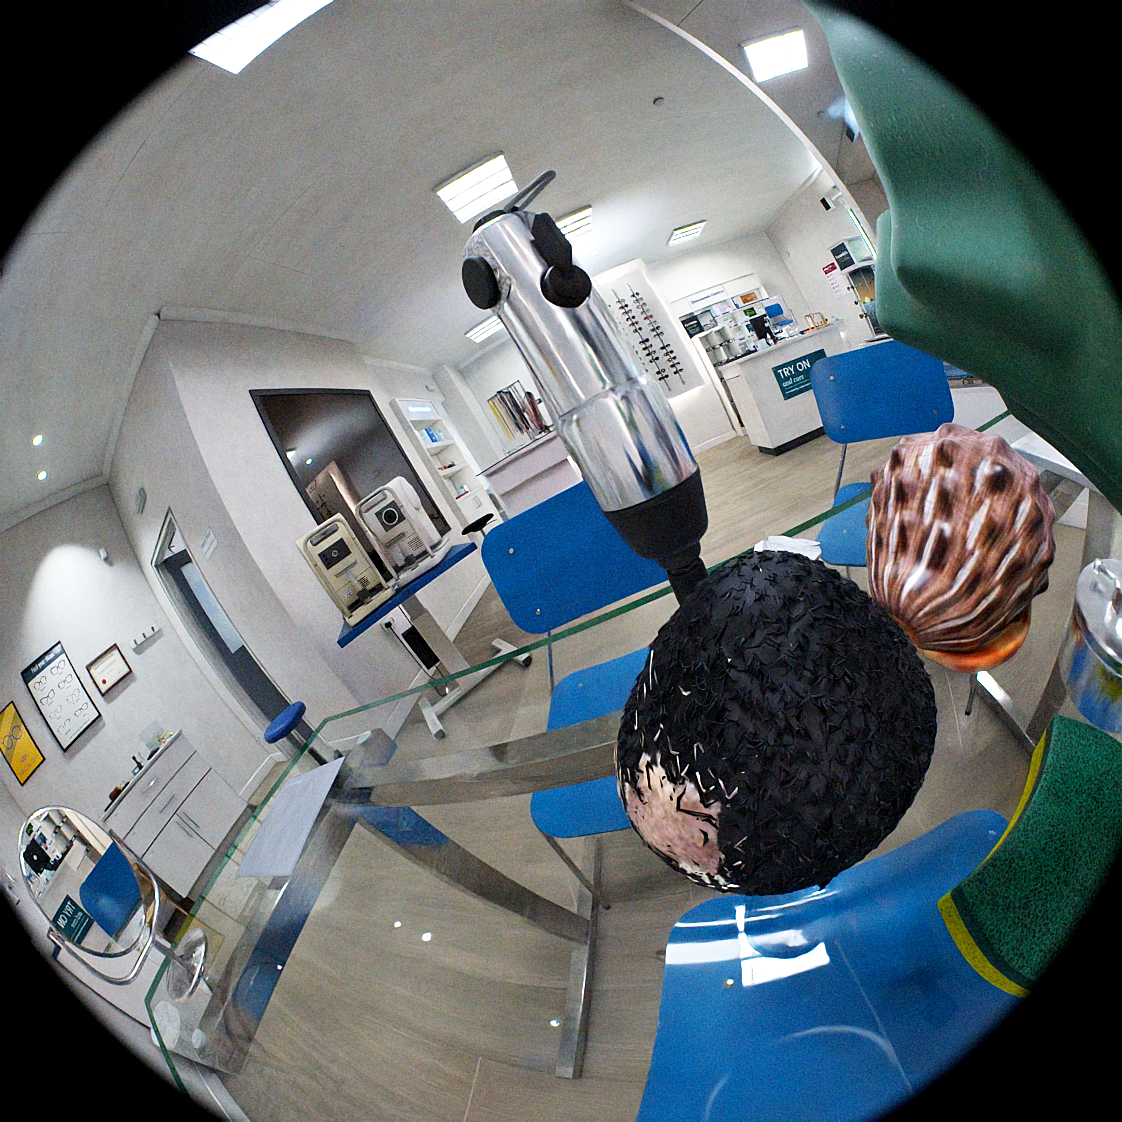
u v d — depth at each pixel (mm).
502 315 123
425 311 3465
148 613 1772
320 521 2029
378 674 2030
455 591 3232
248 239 1020
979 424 637
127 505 1546
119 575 1553
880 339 2022
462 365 6049
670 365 3599
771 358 2291
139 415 1213
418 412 3832
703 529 148
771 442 2584
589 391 124
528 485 2288
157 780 1153
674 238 3929
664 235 3803
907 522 112
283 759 2370
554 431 2065
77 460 1004
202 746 1844
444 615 2930
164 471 1362
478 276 110
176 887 825
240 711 2221
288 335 2132
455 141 1149
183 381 1170
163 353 1034
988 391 527
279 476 1813
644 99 1000
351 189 1178
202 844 1210
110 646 1327
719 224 3710
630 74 721
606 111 1136
